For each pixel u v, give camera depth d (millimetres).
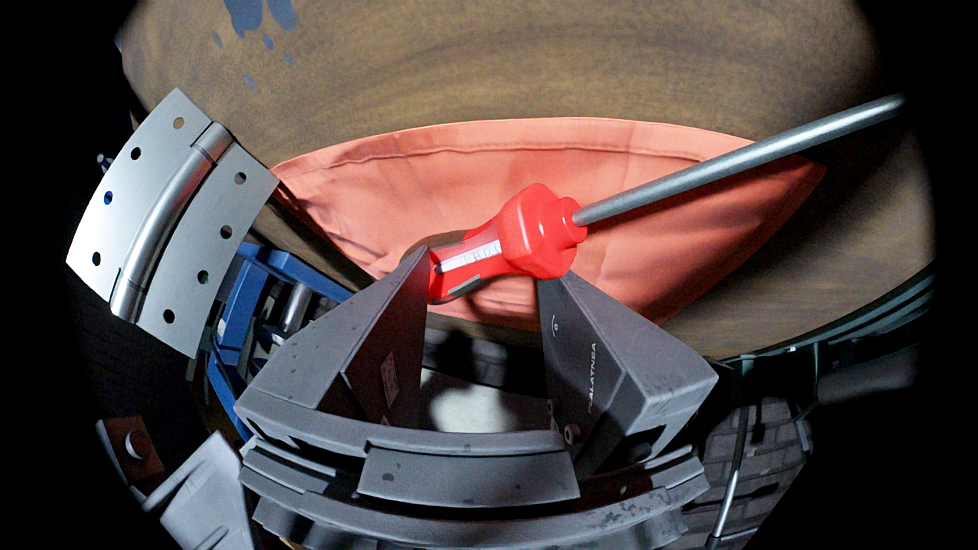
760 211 56
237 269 383
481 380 527
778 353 206
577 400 60
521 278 156
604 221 88
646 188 52
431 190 95
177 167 54
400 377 66
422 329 91
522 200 68
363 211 124
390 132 74
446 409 488
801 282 79
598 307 61
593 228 93
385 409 53
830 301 81
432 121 68
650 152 57
